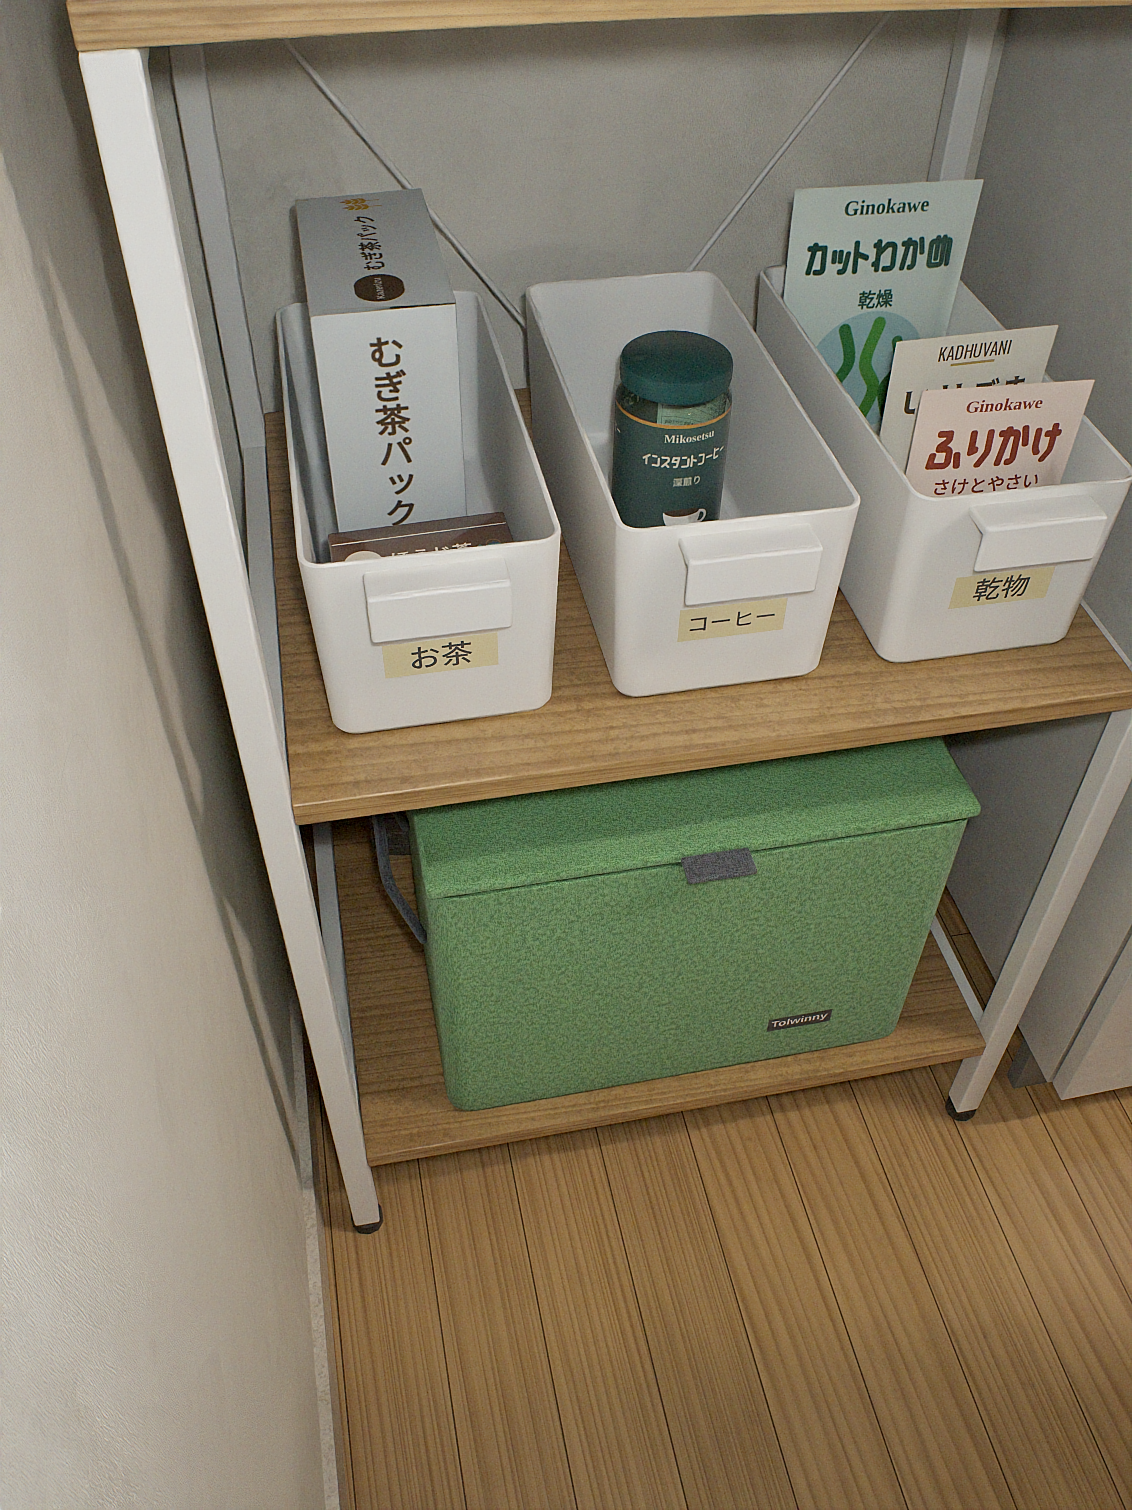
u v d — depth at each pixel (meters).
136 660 0.582
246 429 0.931
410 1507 0.888
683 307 0.864
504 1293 0.996
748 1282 1.004
